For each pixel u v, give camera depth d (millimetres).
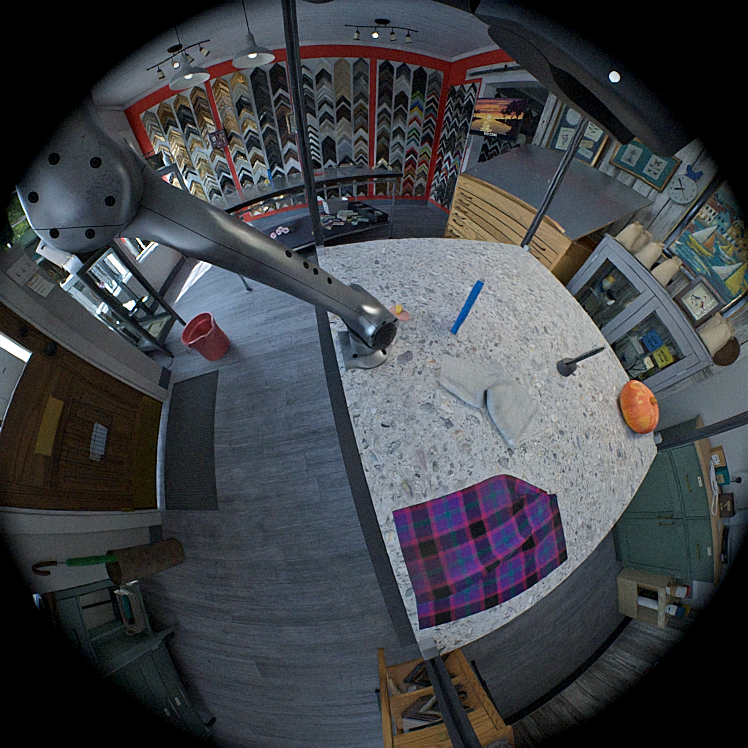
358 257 592
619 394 387
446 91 1115
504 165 873
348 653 520
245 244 118
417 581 228
